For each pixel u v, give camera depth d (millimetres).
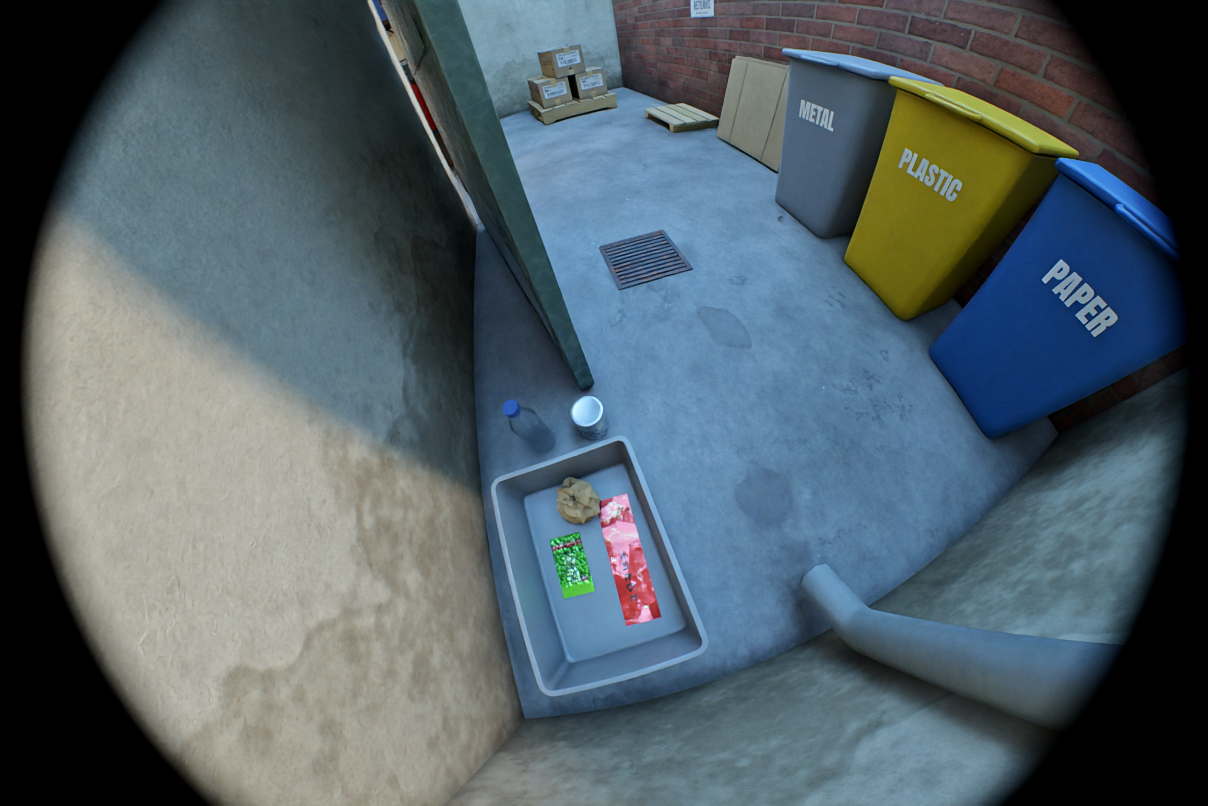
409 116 765
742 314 844
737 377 744
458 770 226
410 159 740
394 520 381
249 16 159
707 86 1607
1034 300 329
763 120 1208
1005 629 151
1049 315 303
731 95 1332
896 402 625
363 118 498
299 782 84
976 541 364
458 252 1019
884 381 661
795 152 883
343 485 313
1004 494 431
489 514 659
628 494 638
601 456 621
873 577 449
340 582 249
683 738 273
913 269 633
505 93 2655
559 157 1712
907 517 489
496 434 767
